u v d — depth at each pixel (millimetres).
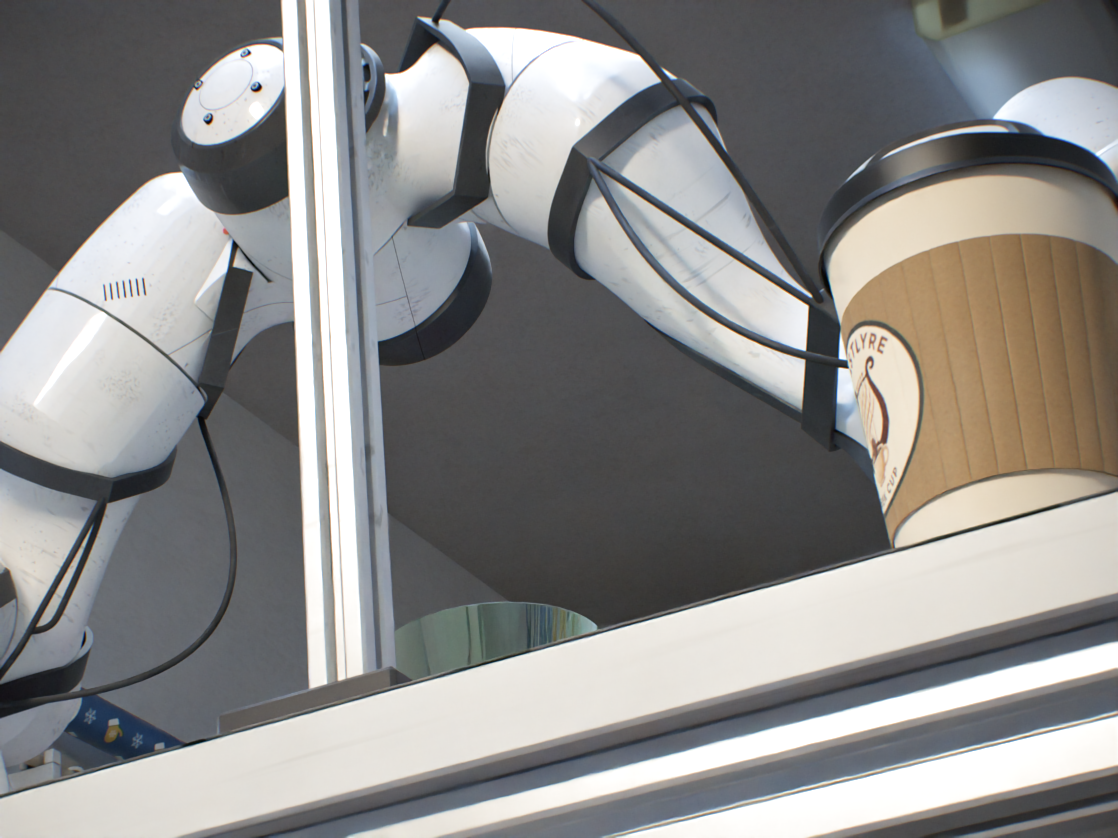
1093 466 755
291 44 906
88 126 3261
